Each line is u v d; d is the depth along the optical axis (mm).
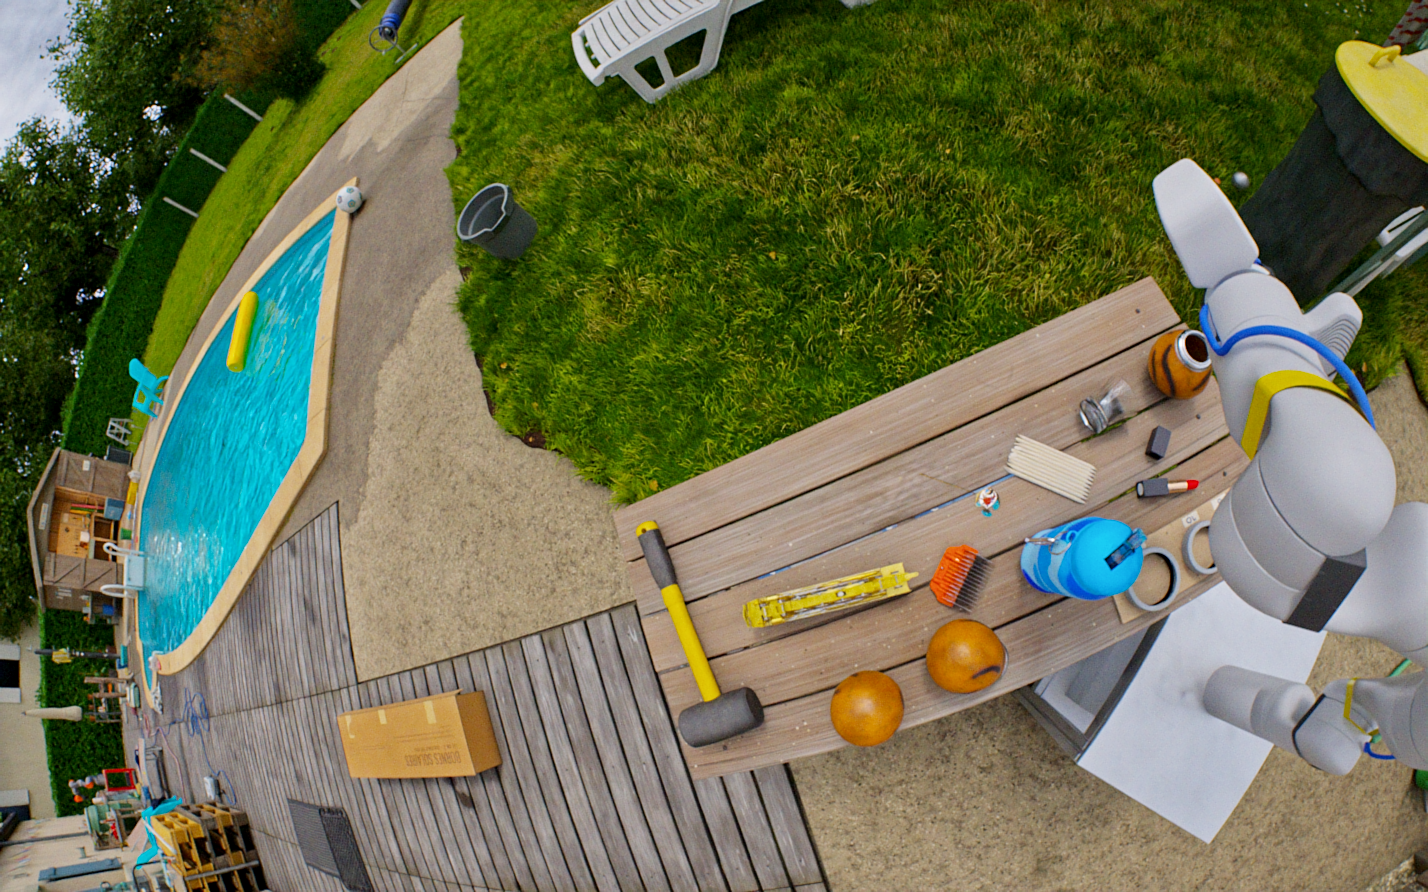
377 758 1603
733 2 1609
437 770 1470
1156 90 1130
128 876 2031
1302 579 112
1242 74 953
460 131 2618
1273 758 663
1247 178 905
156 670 3686
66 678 4845
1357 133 309
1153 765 515
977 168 1369
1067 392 536
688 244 1710
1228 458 430
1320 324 153
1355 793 466
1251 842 613
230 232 5818
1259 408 143
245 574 2609
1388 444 632
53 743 3906
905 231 1401
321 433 2414
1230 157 985
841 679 572
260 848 2203
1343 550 92
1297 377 125
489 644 1670
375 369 2352
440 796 1617
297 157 4782
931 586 551
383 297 2504
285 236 3890
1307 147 469
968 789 1026
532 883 1390
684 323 1588
